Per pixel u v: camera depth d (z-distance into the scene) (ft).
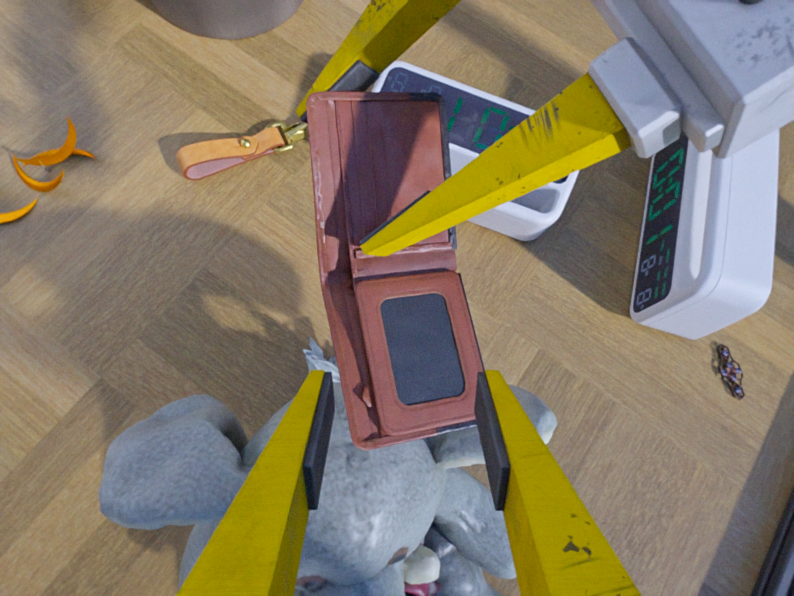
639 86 0.379
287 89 1.525
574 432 1.258
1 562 1.076
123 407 1.195
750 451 1.277
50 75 1.476
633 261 1.426
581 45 1.672
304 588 0.612
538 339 1.330
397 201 0.598
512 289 1.370
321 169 0.572
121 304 1.274
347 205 0.582
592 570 0.241
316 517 0.582
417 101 0.596
